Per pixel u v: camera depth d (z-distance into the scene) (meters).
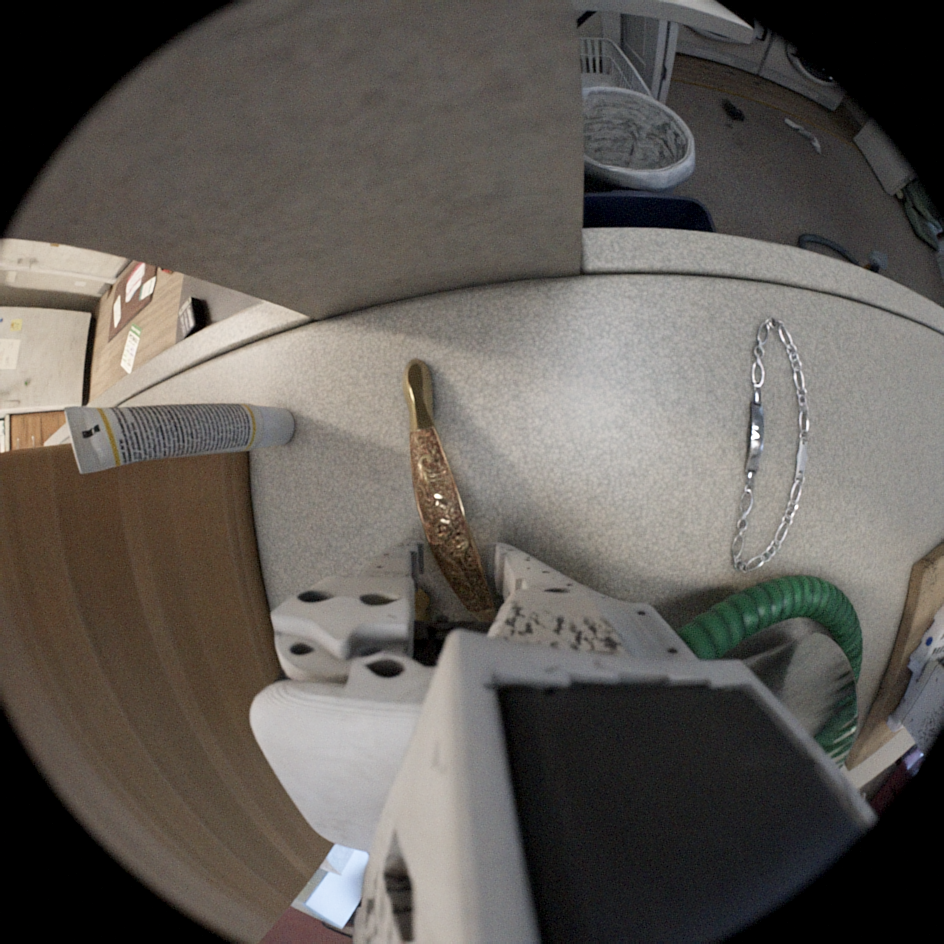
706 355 0.114
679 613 0.126
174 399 0.174
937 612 0.068
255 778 0.125
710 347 0.114
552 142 0.052
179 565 0.116
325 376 0.147
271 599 0.169
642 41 0.467
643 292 0.117
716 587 0.122
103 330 1.611
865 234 0.615
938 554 0.074
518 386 0.131
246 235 0.070
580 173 0.063
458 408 0.137
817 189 0.657
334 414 0.148
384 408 0.143
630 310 0.119
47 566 0.053
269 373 0.154
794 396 0.107
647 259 0.115
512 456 0.134
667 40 0.380
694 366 0.116
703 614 0.097
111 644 0.074
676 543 0.124
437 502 0.118
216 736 0.112
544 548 0.135
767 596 0.092
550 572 0.099
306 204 0.065
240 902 0.054
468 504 0.140
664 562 0.126
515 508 0.136
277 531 0.162
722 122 0.719
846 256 0.673
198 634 0.120
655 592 0.127
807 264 0.096
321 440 0.151
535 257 0.110
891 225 0.518
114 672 0.071
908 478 0.089
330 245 0.087
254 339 0.157
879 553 0.098
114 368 1.558
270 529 0.163
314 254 0.091
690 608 0.125
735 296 0.108
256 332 0.154
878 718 0.082
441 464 0.121
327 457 0.151
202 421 0.102
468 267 0.116
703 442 0.118
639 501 0.126
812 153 0.604
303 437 0.153
